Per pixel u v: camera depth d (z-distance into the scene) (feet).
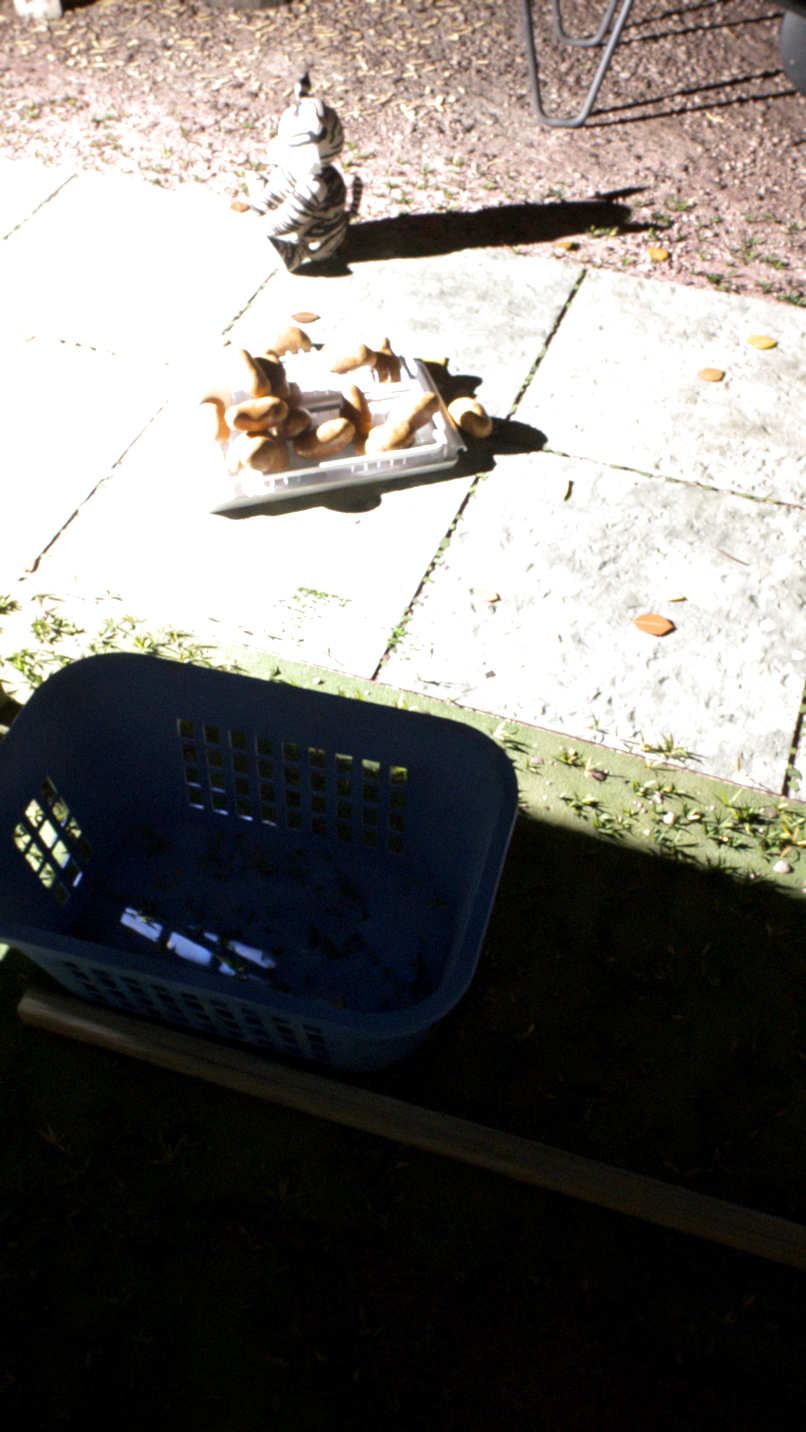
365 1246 4.054
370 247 8.136
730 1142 4.251
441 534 6.314
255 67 9.987
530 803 5.223
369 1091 4.302
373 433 6.512
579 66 9.900
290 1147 4.285
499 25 10.480
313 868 5.014
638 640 5.817
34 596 6.060
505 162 8.906
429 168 8.777
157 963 3.780
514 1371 3.823
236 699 4.565
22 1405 3.779
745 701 5.567
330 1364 3.841
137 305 7.717
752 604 5.964
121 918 4.873
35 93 9.710
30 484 6.602
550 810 5.198
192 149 9.076
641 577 6.092
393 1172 4.225
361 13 10.670
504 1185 4.193
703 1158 4.246
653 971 4.708
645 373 7.189
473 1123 4.226
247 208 8.487
